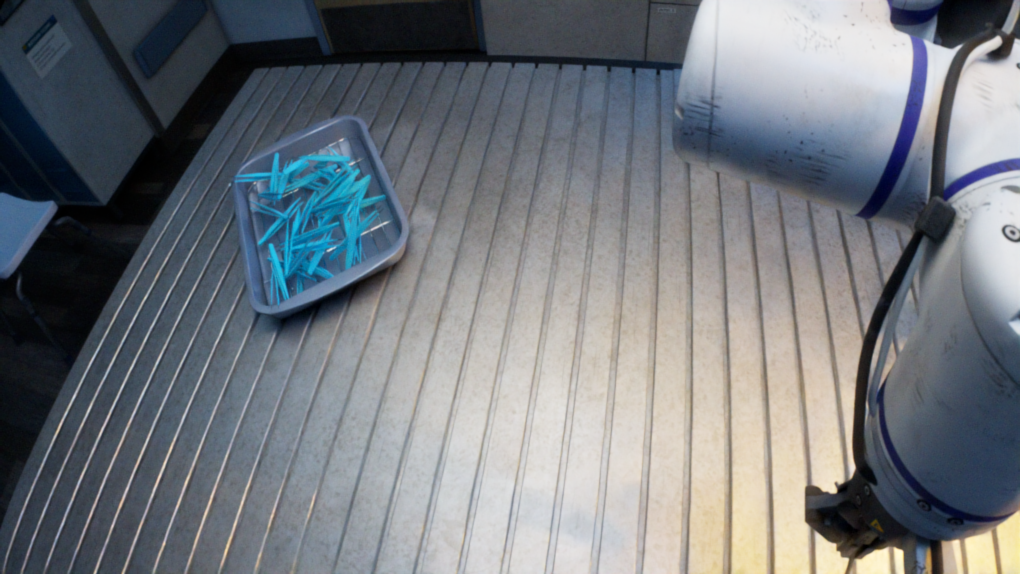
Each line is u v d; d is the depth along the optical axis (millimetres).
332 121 993
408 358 760
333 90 1134
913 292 744
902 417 234
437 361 753
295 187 922
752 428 659
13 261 1508
